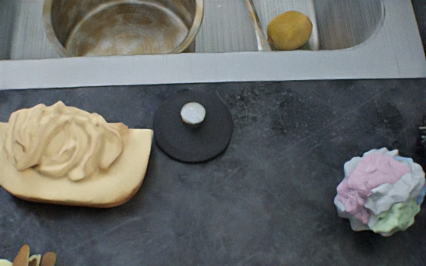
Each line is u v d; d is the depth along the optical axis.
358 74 0.559
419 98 0.552
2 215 0.495
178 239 0.492
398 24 0.584
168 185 0.511
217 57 0.562
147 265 0.482
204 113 0.509
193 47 0.756
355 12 0.670
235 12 0.829
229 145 0.527
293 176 0.517
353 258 0.488
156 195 0.507
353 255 0.490
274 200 0.508
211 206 0.504
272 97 0.548
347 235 0.497
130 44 0.801
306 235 0.496
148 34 0.809
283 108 0.543
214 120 0.528
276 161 0.522
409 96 0.553
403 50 0.572
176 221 0.498
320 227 0.499
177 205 0.504
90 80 0.548
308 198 0.509
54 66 0.554
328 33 0.774
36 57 0.792
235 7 0.832
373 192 0.458
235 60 0.561
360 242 0.494
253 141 0.529
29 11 0.822
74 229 0.493
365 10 0.638
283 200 0.508
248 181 0.514
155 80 0.550
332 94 0.551
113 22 0.815
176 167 0.518
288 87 0.552
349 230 0.498
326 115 0.542
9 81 0.546
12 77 0.548
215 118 0.529
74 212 0.499
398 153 0.528
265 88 0.551
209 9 0.830
